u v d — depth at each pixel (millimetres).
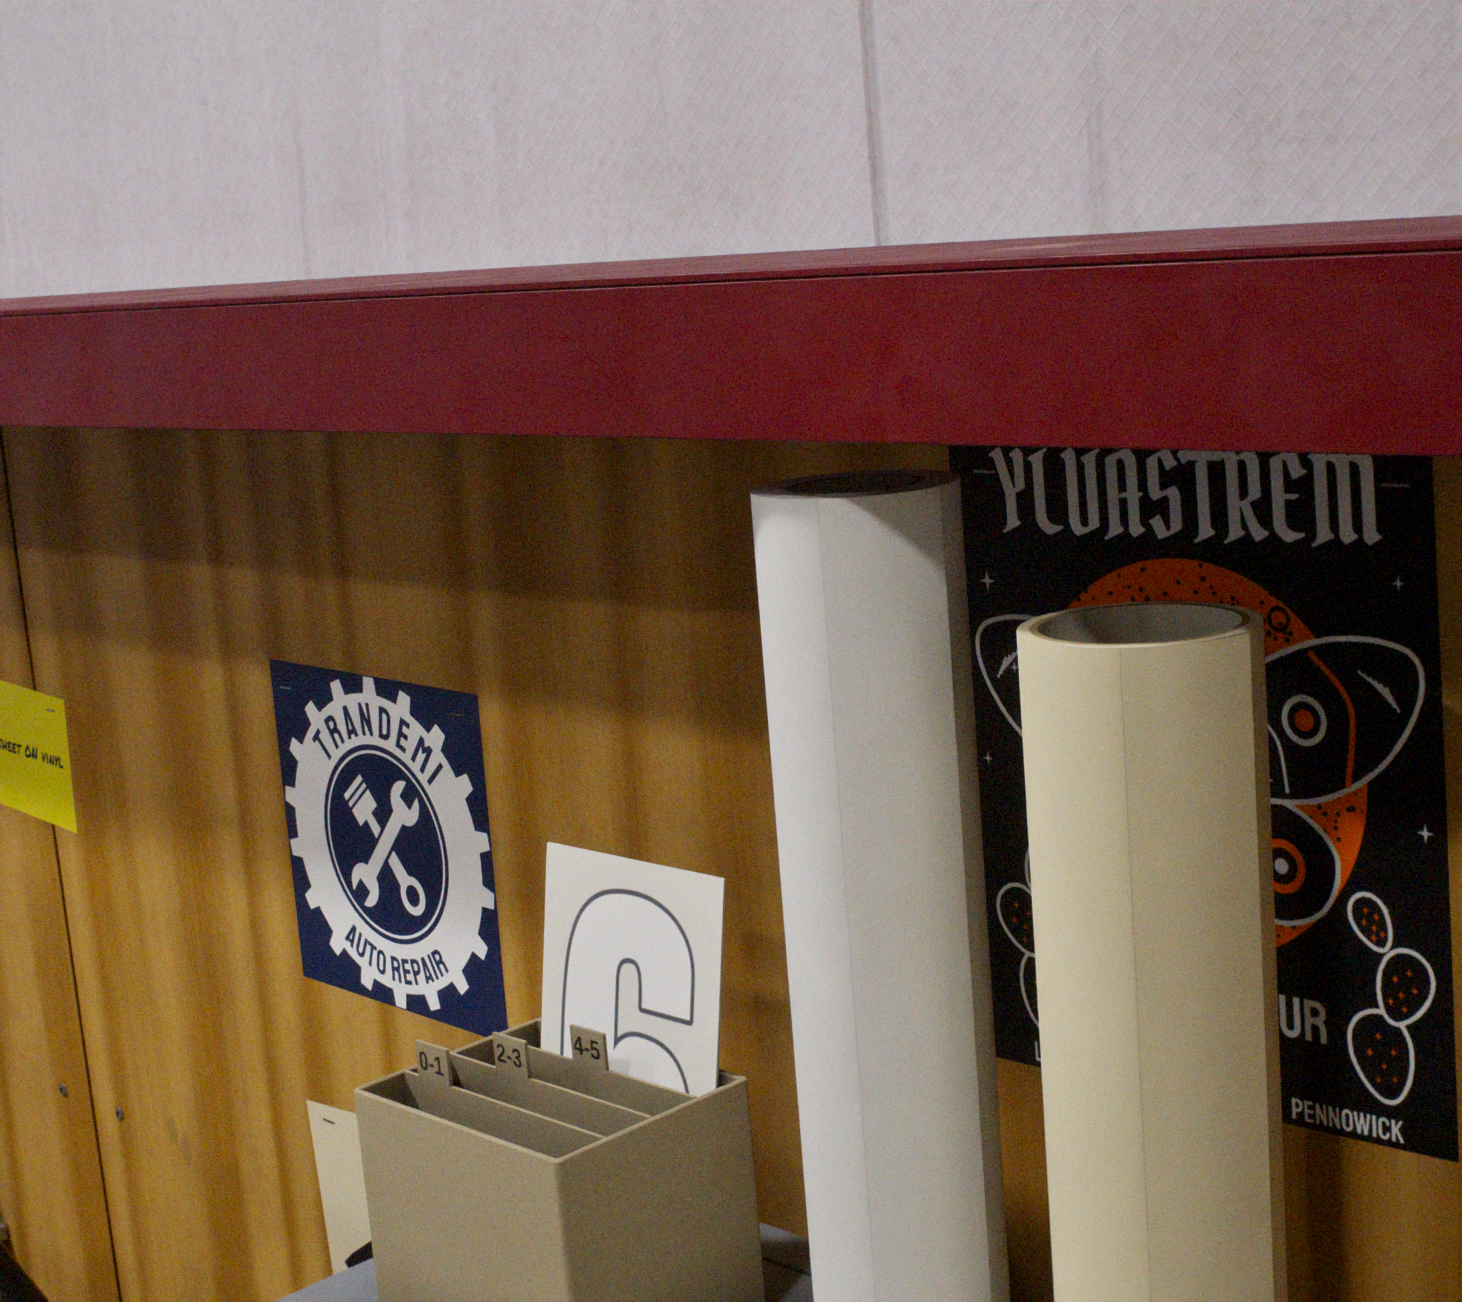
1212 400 760
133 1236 1777
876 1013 957
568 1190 1020
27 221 1668
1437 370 702
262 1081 1597
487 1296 1070
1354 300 717
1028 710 879
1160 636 921
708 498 1182
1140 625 922
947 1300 980
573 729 1291
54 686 1702
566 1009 1171
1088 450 1010
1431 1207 958
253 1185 1633
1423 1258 965
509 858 1354
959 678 951
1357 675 936
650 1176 1054
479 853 1372
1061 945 882
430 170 1337
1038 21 1023
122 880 1684
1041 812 880
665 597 1218
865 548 921
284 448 1438
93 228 1606
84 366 1257
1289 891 978
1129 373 781
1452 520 895
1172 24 976
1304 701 956
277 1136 1597
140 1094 1725
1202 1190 877
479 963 1393
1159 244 816
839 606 927
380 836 1441
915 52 1075
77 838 1720
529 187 1280
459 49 1300
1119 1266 890
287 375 1124
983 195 1063
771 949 1211
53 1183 1858
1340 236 760
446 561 1344
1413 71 904
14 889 1809
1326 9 925
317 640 1451
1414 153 910
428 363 1045
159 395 1208
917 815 943
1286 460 941
